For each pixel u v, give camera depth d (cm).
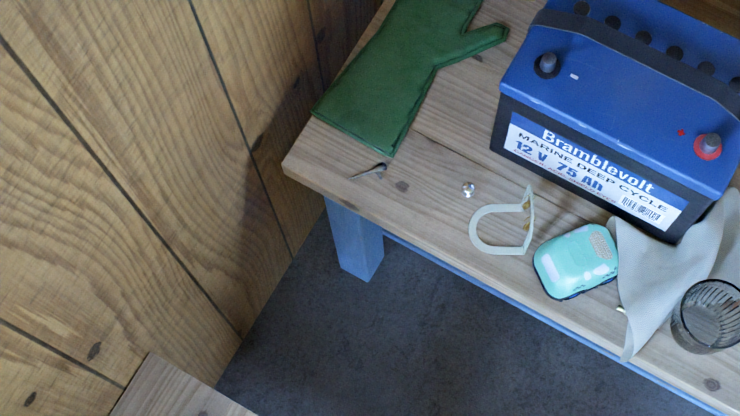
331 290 184.5
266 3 115.1
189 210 125.2
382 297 184.0
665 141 110.3
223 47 110.2
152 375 136.3
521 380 179.3
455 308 183.2
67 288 104.1
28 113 81.3
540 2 138.3
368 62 134.4
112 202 103.9
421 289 184.3
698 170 109.2
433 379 179.6
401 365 180.4
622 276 123.0
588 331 125.2
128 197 106.9
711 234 122.5
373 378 179.8
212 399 135.3
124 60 91.5
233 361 181.0
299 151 132.5
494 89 134.6
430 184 130.9
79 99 87.6
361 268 176.6
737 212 128.8
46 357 107.8
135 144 102.1
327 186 131.0
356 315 183.1
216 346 167.7
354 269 180.4
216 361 172.5
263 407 178.6
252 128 131.5
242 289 165.1
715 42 113.6
